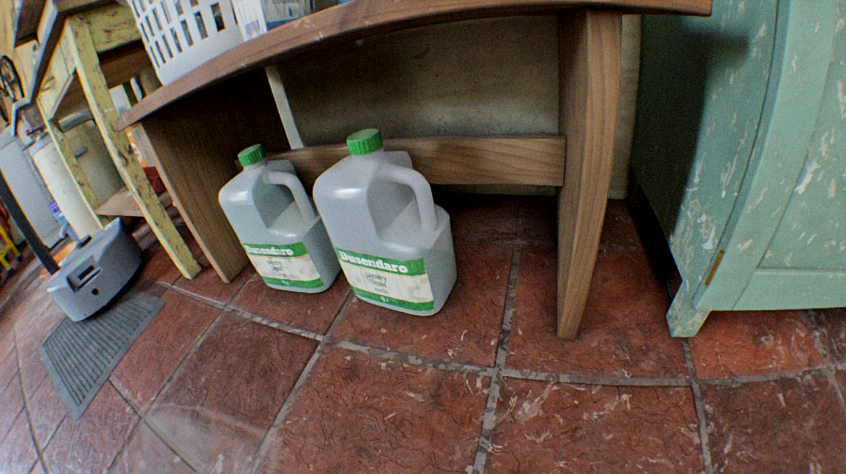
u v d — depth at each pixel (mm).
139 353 485
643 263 528
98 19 337
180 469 296
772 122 170
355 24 230
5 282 994
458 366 433
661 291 467
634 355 388
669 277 488
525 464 303
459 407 378
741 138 219
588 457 293
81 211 812
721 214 265
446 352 452
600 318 453
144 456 301
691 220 340
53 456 237
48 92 431
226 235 637
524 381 394
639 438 293
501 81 627
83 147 774
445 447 336
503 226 685
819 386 233
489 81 633
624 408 330
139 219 1167
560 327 422
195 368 456
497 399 382
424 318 511
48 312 633
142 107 354
